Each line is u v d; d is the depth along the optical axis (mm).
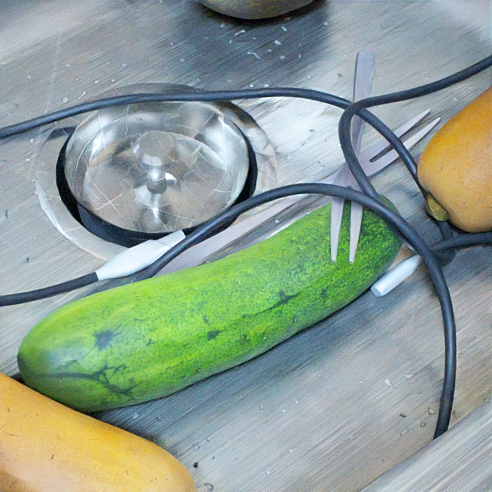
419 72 485
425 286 416
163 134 443
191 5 512
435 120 453
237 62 491
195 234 413
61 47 494
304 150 460
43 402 338
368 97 457
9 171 454
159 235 431
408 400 386
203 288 365
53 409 335
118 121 475
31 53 491
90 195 464
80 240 432
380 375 393
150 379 358
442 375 392
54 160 457
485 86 478
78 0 500
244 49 496
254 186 450
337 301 386
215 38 500
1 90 479
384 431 379
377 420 382
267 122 470
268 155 458
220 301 365
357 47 495
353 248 374
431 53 491
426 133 453
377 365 395
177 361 359
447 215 419
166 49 496
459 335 403
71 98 479
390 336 403
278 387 391
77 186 456
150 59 493
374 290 410
